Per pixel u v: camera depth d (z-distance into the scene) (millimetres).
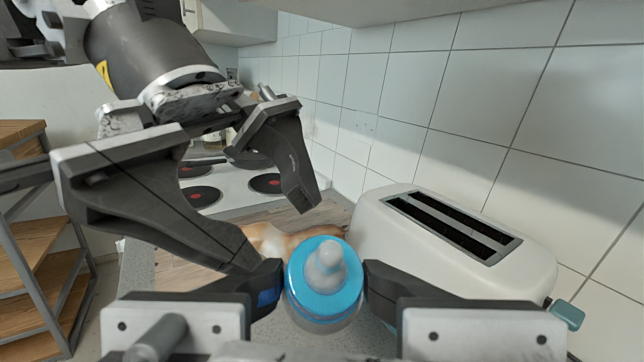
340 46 696
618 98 289
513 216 397
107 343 70
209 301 73
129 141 87
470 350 64
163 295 76
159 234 107
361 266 124
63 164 72
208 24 879
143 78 111
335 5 443
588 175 319
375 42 587
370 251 369
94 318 1219
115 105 106
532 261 271
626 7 275
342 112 731
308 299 113
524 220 385
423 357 65
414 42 501
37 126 1001
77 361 1042
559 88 330
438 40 459
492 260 265
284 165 172
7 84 1067
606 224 312
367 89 631
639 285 296
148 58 111
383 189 418
